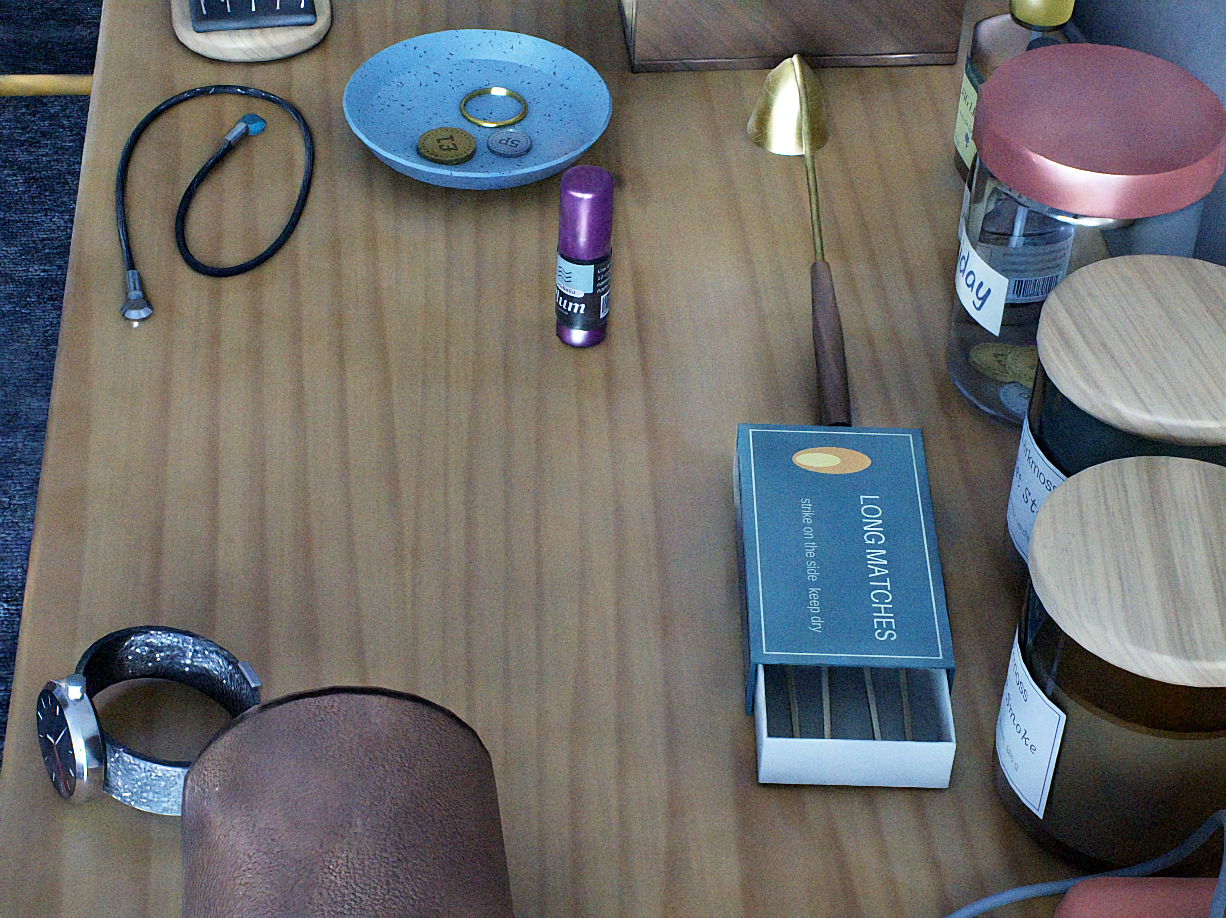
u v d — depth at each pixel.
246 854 0.617
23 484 1.962
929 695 0.768
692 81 1.037
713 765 0.747
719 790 0.740
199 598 0.793
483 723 0.757
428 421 0.864
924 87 1.041
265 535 0.816
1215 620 0.664
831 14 1.032
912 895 0.712
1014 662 0.714
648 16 1.022
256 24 1.031
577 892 0.708
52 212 2.241
